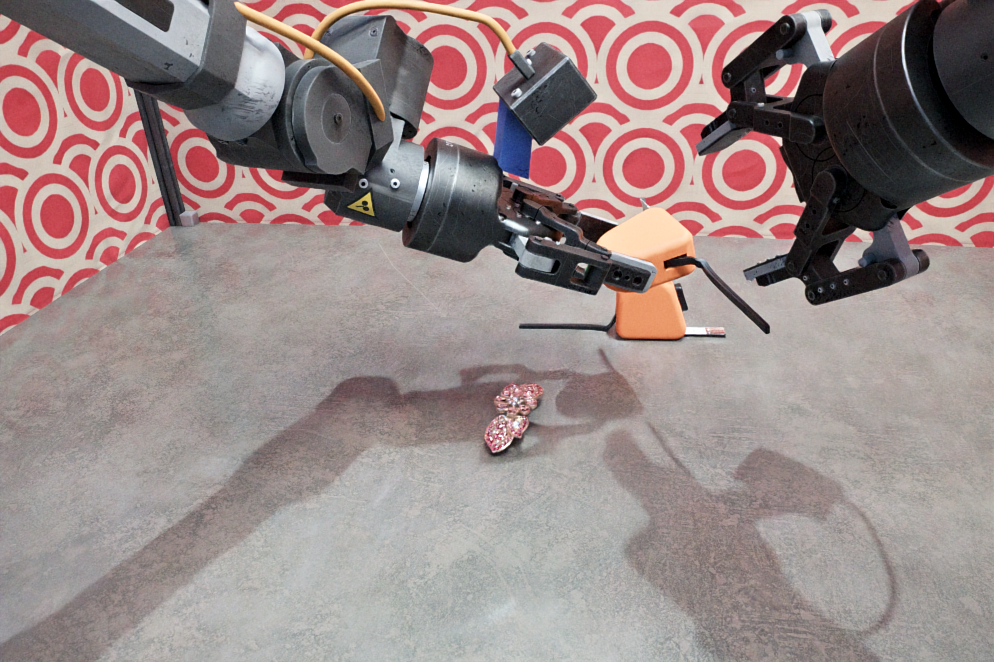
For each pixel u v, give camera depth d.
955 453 0.501
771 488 0.479
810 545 0.432
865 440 0.520
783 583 0.407
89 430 0.567
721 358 0.630
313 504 0.483
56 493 0.499
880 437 0.522
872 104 0.261
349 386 0.613
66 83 0.789
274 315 0.738
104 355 0.676
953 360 0.611
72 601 0.412
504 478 0.500
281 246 0.911
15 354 0.685
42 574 0.431
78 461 0.532
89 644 0.385
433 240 0.439
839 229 0.346
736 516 0.458
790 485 0.481
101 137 0.852
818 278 0.356
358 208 0.426
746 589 0.405
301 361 0.653
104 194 0.865
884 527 0.442
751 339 0.657
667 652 0.371
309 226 0.973
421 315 0.725
